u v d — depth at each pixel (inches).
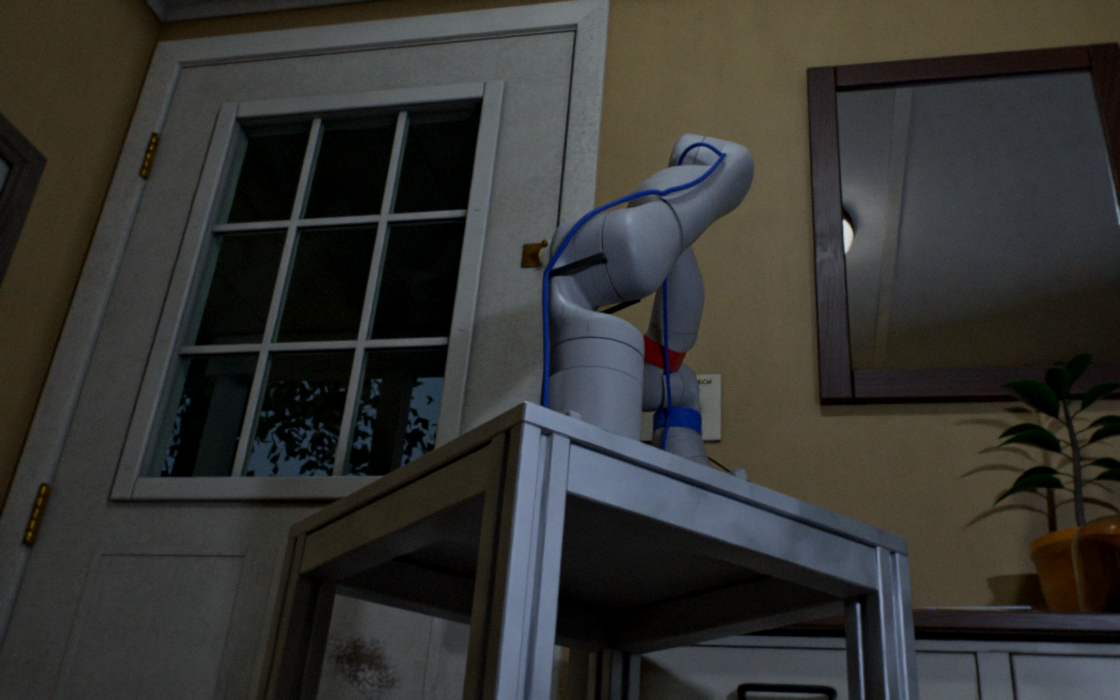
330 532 36.82
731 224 73.30
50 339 79.80
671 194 46.76
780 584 38.39
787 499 33.53
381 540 33.62
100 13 86.84
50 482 74.45
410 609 41.25
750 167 56.75
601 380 39.01
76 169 83.31
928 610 45.78
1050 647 45.15
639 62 81.82
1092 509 59.75
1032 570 58.87
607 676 44.39
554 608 27.01
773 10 81.59
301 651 37.29
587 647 44.90
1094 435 57.58
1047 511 60.19
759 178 74.62
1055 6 76.50
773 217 72.90
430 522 31.69
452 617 41.91
